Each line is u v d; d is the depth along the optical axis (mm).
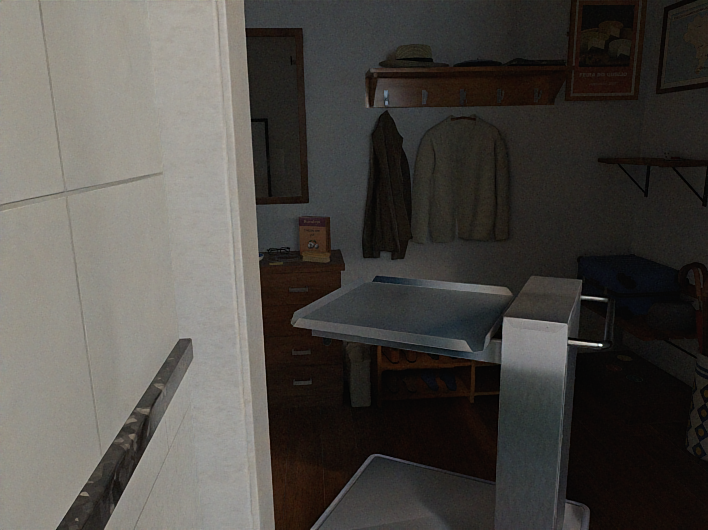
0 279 206
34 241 232
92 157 299
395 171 3018
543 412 1359
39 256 236
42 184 241
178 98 433
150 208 404
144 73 402
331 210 3159
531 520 1435
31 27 237
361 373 3003
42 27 247
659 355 3115
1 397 204
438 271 3289
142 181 387
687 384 2889
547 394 1346
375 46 2979
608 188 3256
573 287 1600
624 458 2511
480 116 3105
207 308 472
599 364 3128
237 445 503
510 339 1357
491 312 1666
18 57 225
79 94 284
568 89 3089
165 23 420
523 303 1455
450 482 2046
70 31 276
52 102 254
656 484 2320
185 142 440
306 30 2934
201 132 440
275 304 2848
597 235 3316
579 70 3080
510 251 3296
